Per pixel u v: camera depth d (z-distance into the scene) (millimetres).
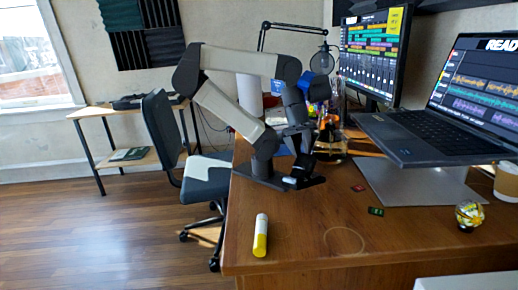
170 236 1566
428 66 861
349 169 719
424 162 462
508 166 433
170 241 1526
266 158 656
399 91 808
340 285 503
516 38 498
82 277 1338
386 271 490
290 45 2031
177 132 1375
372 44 924
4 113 2149
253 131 637
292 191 644
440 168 670
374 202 574
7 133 2272
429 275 497
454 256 451
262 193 648
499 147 485
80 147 2341
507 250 448
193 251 1436
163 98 1246
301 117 599
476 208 444
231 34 1990
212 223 1503
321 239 486
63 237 1648
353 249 458
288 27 1561
